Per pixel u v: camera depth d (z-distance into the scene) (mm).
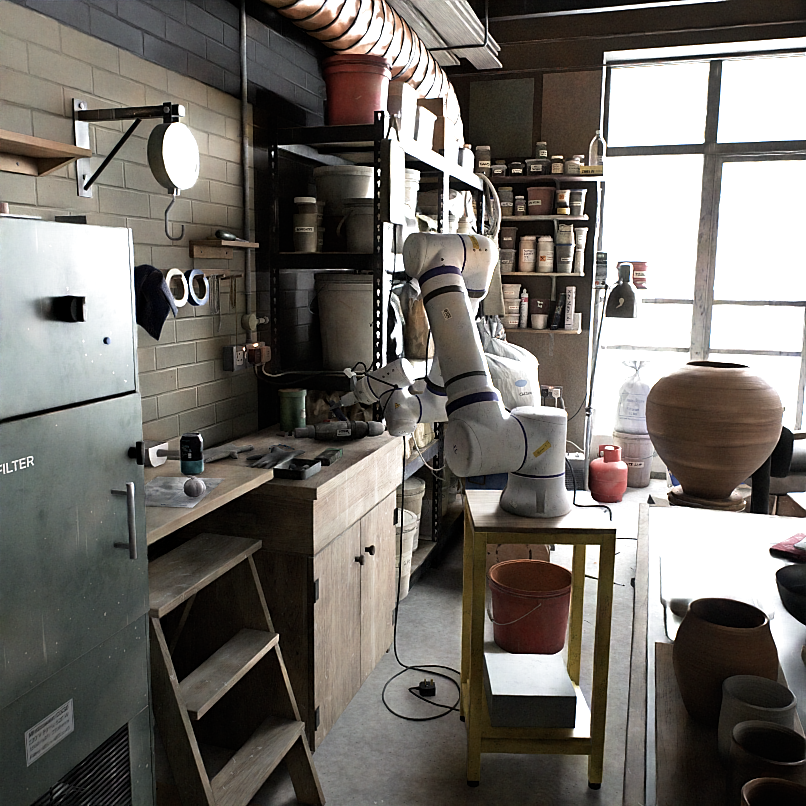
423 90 3714
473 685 2151
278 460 2351
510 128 5255
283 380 2999
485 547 2087
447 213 3622
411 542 3140
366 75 2793
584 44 5042
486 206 4331
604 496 4959
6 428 1167
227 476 2027
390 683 2754
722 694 1086
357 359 3022
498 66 4735
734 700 998
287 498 2146
